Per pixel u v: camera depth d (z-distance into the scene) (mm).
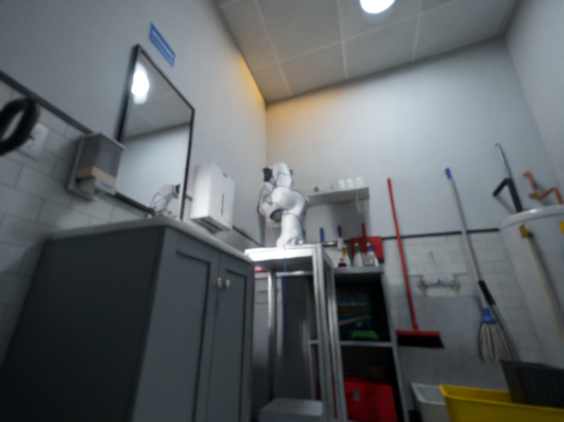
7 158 853
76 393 690
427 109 2629
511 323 1937
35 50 970
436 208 2313
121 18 1341
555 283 1603
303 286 1862
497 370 1882
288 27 2523
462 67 2659
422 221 2313
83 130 1072
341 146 2791
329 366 1160
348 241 2442
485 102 2483
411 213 2361
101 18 1236
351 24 2510
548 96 2136
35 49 971
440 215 2286
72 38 1098
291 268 1706
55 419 685
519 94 2417
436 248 2215
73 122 1042
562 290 1578
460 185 2317
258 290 1955
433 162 2447
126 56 1332
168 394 738
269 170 1862
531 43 2268
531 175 2136
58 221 954
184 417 785
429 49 2748
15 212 853
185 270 847
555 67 2040
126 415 636
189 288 855
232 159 2239
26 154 894
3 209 829
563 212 1660
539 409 1085
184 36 1818
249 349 1169
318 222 2598
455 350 1976
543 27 2122
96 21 1210
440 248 2206
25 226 870
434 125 2556
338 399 1412
